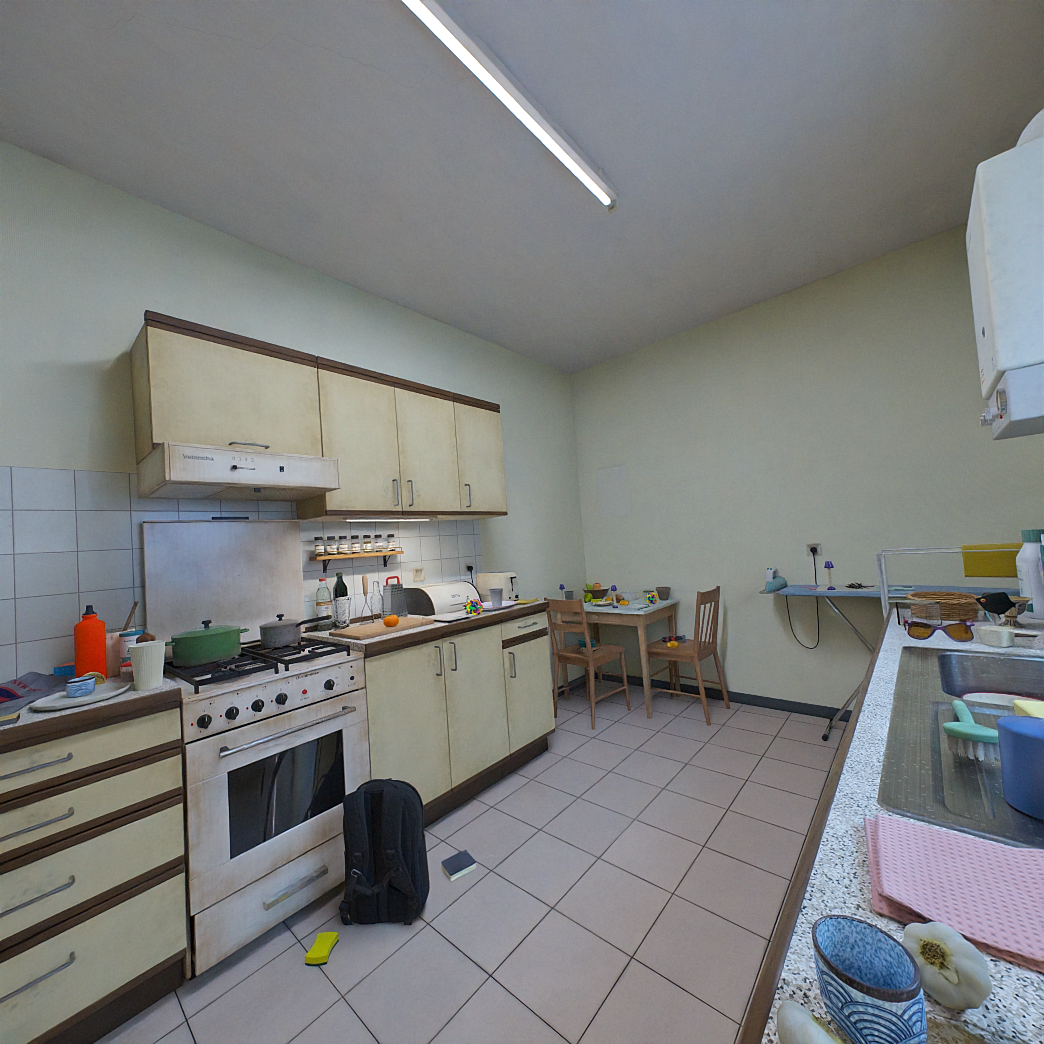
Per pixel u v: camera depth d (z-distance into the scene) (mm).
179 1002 1346
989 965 361
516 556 3427
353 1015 1258
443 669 2122
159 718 1344
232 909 1436
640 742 2747
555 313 3055
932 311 2554
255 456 1685
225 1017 1286
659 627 3651
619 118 1685
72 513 1662
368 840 1552
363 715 1798
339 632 2030
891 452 2677
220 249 2095
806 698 2986
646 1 1334
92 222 1775
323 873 1620
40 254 1662
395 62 1442
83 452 1697
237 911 1445
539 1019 1209
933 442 2558
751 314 3160
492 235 2251
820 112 1732
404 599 2501
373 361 2641
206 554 1907
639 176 1957
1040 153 1157
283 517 2197
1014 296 1186
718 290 2927
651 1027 1171
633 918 1498
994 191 1208
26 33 1318
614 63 1493
